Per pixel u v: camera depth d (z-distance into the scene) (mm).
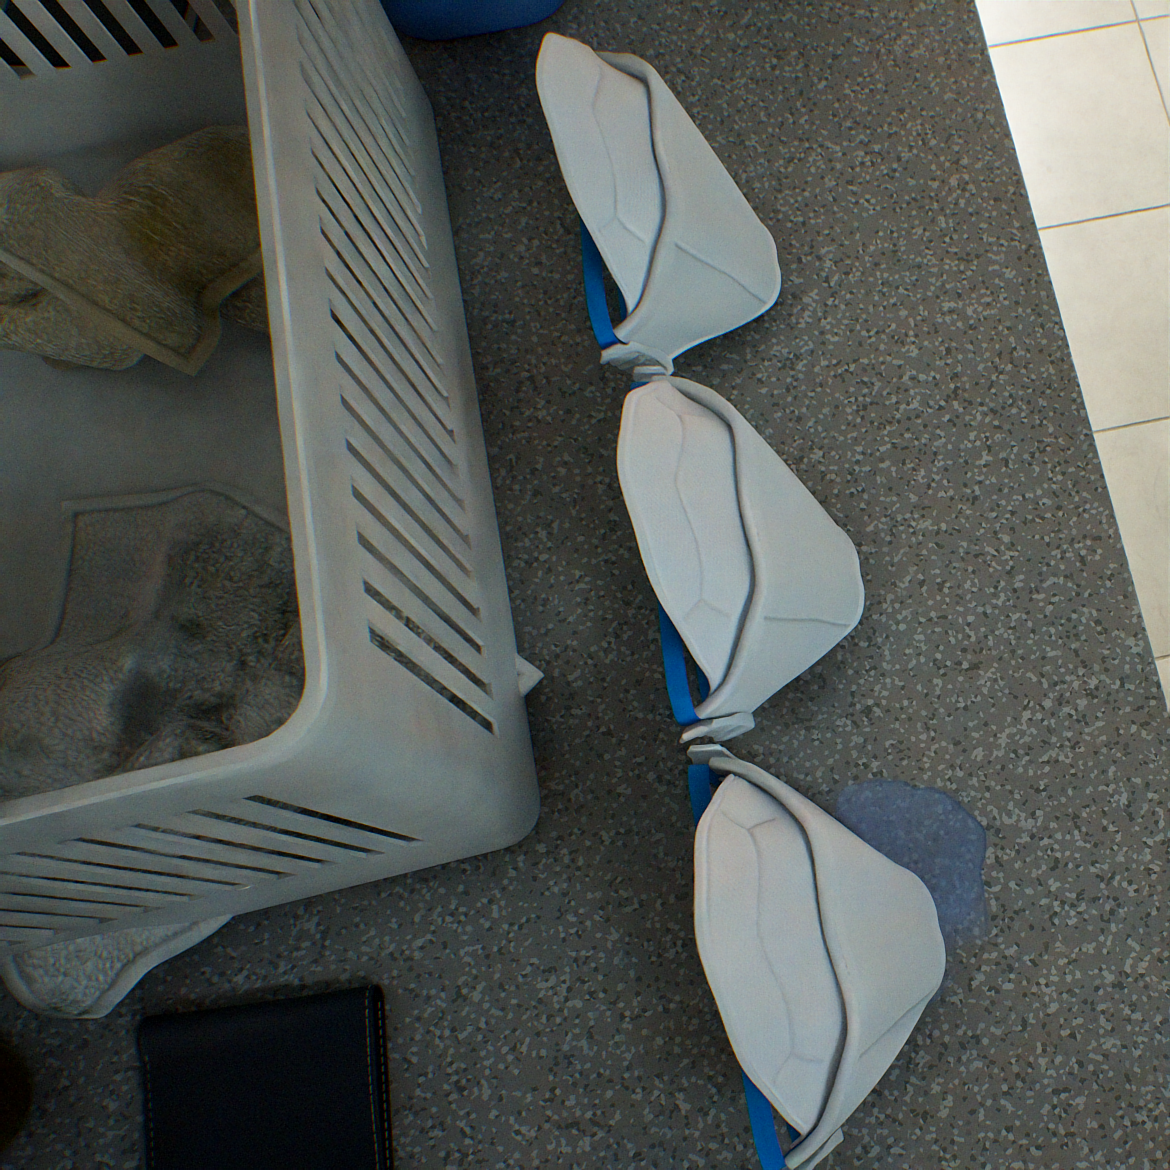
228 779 323
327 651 314
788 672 478
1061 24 1760
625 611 529
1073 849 501
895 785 508
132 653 475
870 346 567
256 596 520
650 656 523
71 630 514
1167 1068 477
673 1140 468
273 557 526
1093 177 1685
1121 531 1534
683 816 504
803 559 473
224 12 619
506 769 463
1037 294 576
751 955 374
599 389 560
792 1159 401
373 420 404
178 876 486
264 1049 465
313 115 418
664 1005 482
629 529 540
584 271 495
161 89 569
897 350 567
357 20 499
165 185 498
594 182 463
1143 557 1525
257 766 307
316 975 485
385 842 435
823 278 578
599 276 495
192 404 553
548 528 540
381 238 461
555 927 491
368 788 366
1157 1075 476
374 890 494
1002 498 546
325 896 493
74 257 507
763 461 462
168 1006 481
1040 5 1769
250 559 524
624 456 411
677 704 443
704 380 562
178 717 466
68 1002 460
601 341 491
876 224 586
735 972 368
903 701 519
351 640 342
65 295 513
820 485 547
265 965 486
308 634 314
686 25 619
